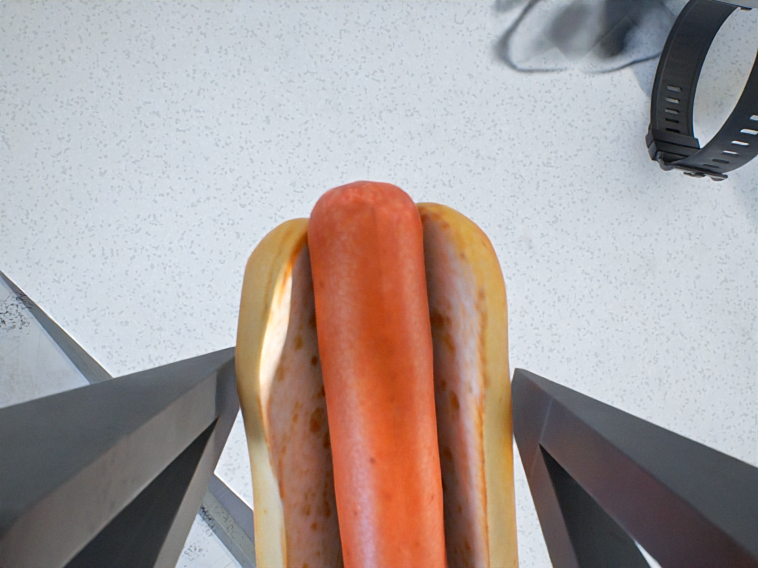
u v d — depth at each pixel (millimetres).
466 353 105
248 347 105
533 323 295
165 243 282
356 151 286
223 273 284
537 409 115
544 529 109
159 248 282
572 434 100
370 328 97
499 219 292
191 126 281
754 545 62
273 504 111
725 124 231
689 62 291
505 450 111
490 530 110
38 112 277
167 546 95
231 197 283
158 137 280
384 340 98
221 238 284
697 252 299
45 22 275
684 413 301
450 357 109
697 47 289
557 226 294
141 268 282
